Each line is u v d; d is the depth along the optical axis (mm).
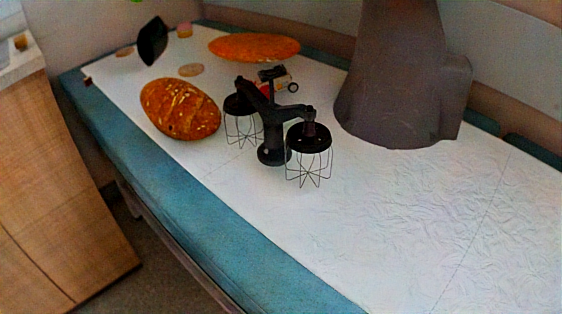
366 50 524
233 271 390
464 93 521
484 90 657
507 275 346
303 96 713
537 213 420
